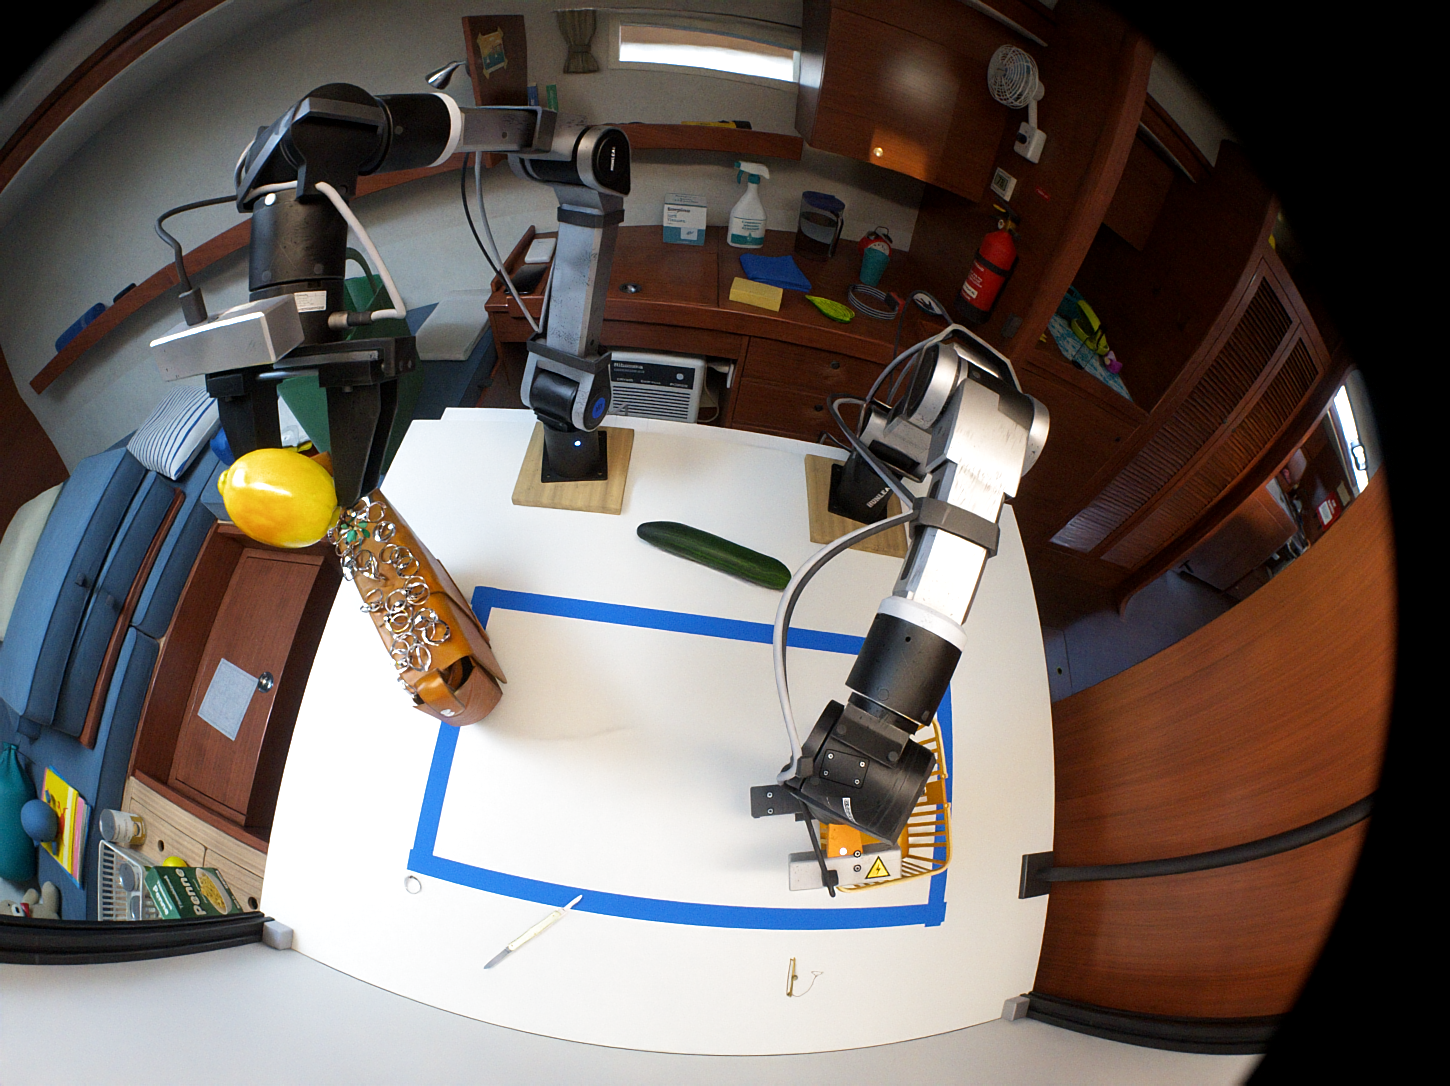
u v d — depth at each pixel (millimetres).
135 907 633
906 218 1088
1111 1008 199
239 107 563
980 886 429
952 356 235
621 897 463
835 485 635
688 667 562
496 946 443
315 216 168
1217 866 135
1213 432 600
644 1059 369
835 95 605
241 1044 203
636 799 505
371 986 414
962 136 569
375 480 273
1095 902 355
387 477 695
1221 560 1221
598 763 522
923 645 226
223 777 941
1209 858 149
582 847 487
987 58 316
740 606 589
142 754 845
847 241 1182
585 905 461
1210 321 366
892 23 357
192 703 1017
